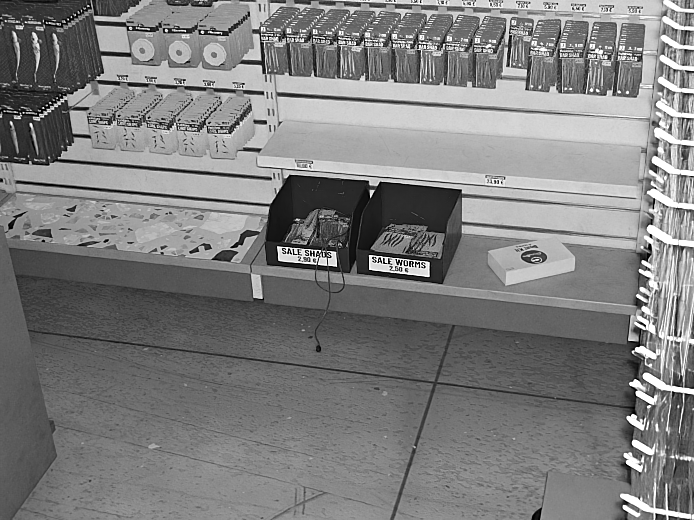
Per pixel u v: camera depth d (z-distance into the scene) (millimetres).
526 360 2877
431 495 2467
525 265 2911
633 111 2836
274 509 2450
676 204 897
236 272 3119
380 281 2966
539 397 2746
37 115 3111
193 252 3116
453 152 2891
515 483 2489
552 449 2581
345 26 2772
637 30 2670
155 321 3100
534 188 2760
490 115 2943
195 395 2808
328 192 3174
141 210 3340
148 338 3031
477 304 2967
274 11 2948
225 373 2881
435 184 3092
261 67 3044
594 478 2307
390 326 3033
